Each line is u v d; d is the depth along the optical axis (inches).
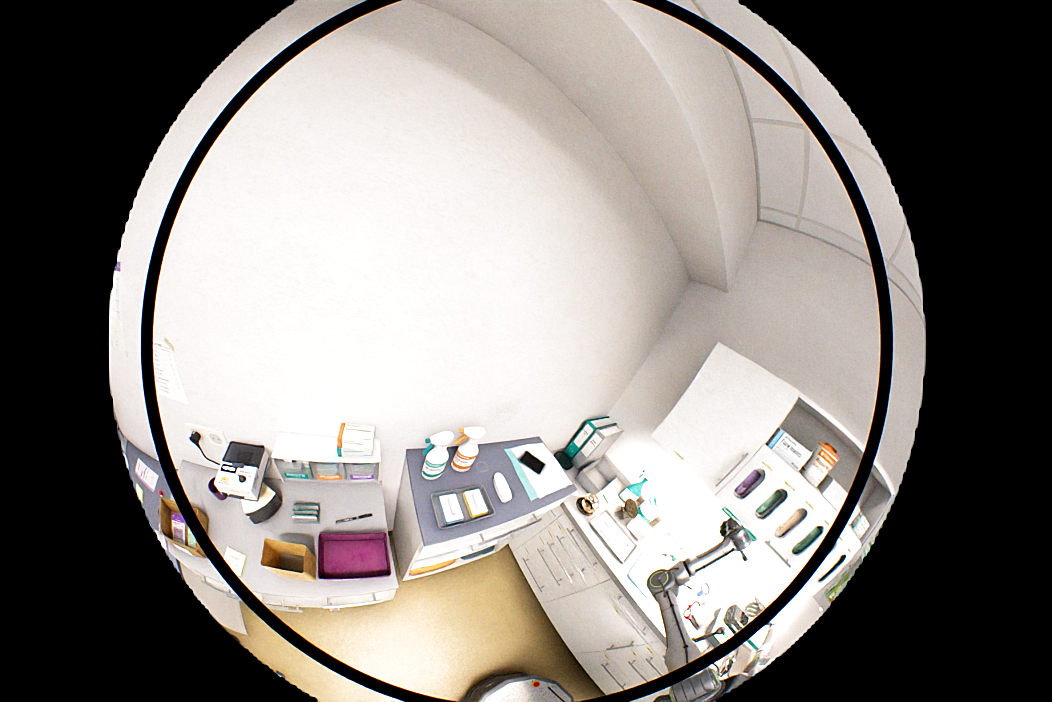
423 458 27.38
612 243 26.41
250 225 8.41
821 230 16.41
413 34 6.10
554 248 22.81
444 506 21.46
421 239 16.24
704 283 41.12
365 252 14.50
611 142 18.03
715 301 39.13
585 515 36.11
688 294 44.69
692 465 28.94
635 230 27.20
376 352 19.08
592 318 32.20
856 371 12.14
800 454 15.62
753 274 31.95
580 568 30.95
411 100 9.81
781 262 26.51
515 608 34.01
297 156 8.14
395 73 7.92
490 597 35.33
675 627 8.72
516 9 5.08
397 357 20.49
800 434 20.23
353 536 17.93
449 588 34.36
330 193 10.92
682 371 43.79
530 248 21.50
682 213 23.57
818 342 19.96
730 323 35.99
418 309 19.23
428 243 16.69
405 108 10.01
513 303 24.07
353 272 14.74
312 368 16.23
